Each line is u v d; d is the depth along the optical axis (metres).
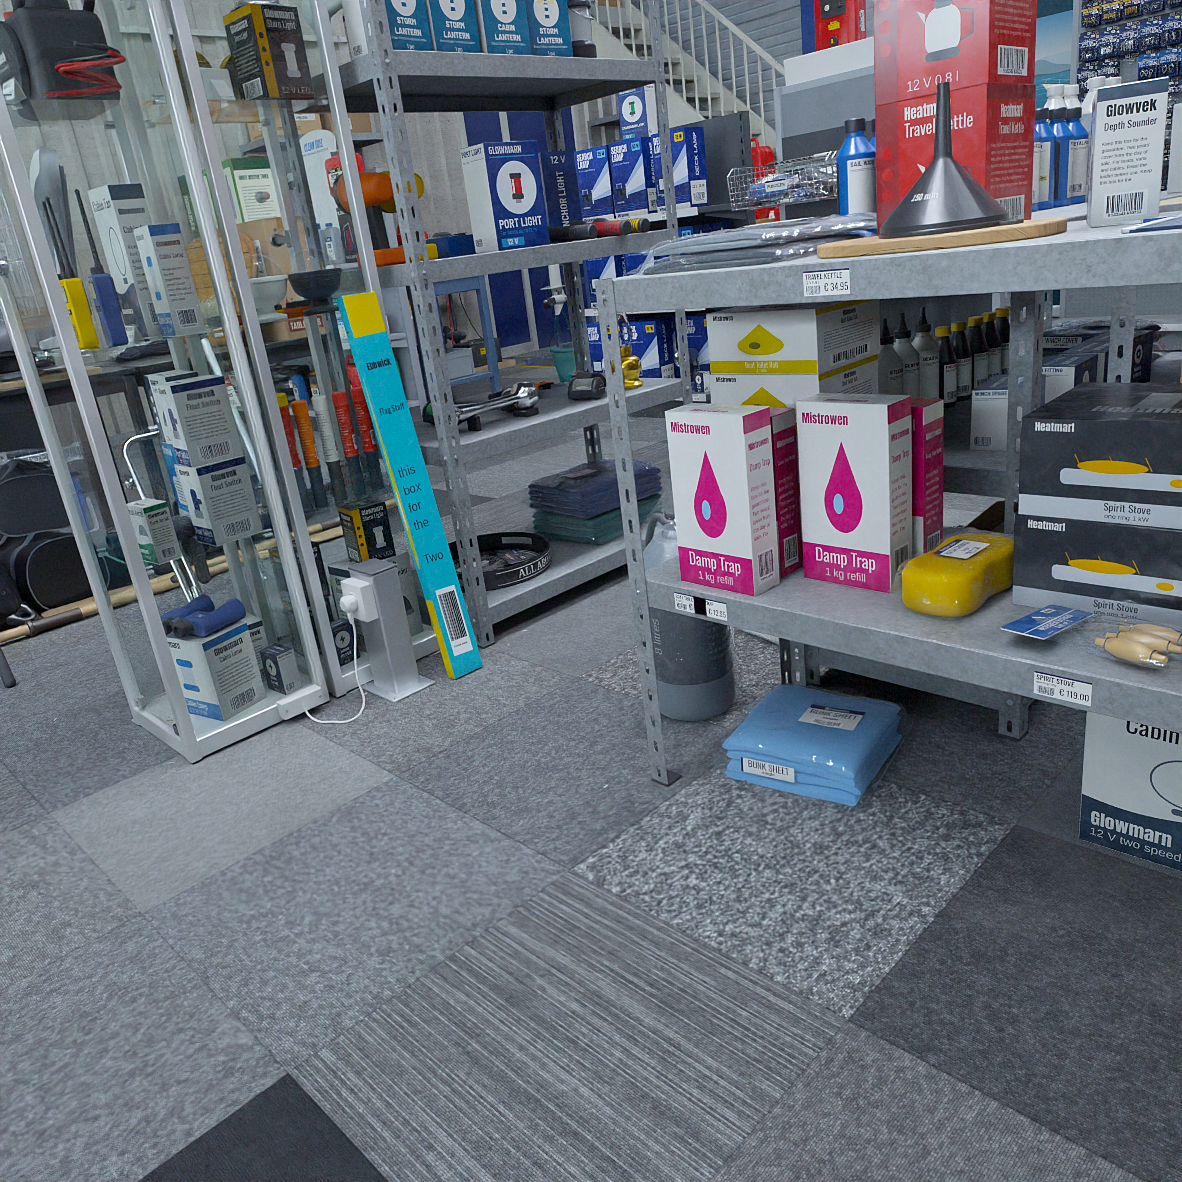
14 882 1.679
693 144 4.527
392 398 2.135
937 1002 1.180
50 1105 1.199
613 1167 1.024
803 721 1.684
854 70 3.832
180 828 1.781
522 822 1.661
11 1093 1.225
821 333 1.465
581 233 2.455
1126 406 1.198
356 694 2.246
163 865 1.672
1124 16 4.960
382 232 2.250
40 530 3.064
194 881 1.615
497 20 2.166
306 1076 1.192
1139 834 1.368
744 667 2.127
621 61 2.418
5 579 2.957
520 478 4.143
